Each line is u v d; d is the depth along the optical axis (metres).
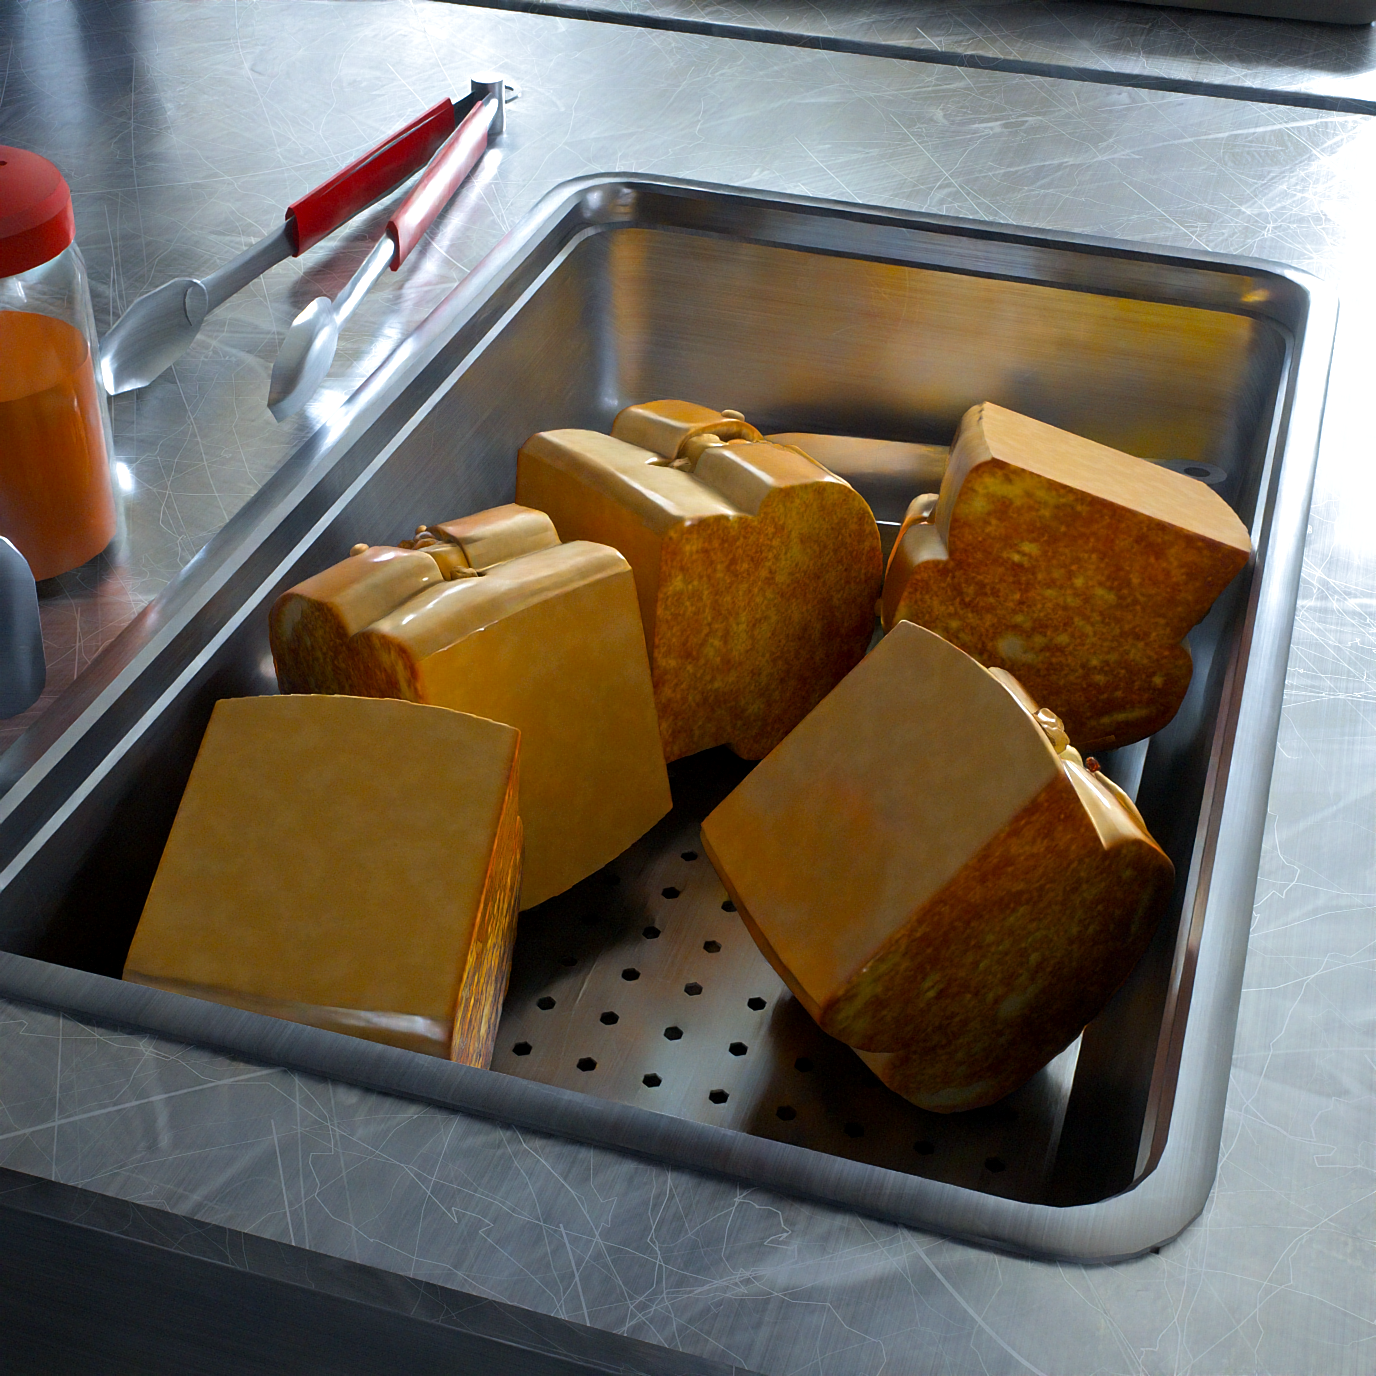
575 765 0.639
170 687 0.618
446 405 0.778
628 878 0.682
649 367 0.930
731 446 0.696
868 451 0.851
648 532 0.661
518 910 0.606
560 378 0.882
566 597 0.622
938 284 0.876
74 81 0.986
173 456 0.701
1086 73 1.035
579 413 0.905
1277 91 1.014
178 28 1.051
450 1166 0.453
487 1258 0.433
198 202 0.875
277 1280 0.443
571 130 0.951
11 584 0.537
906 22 1.085
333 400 0.736
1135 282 0.853
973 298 0.874
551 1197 0.446
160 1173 0.450
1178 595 0.670
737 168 0.919
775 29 1.072
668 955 0.652
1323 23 1.096
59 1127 0.460
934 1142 0.592
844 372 0.905
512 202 0.883
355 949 0.516
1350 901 0.530
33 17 1.058
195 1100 0.467
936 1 1.114
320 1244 0.435
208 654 0.634
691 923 0.665
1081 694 0.685
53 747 0.566
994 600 0.677
